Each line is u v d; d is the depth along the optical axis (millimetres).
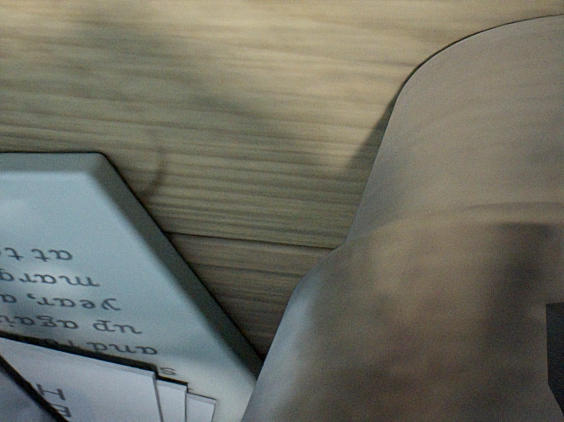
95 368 276
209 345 262
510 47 163
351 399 118
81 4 195
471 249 128
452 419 109
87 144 227
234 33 191
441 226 133
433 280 126
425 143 157
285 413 124
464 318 120
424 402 113
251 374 271
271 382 133
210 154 218
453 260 128
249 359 271
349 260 140
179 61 200
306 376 127
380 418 113
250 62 195
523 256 124
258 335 269
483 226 130
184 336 262
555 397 101
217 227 237
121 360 282
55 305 268
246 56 194
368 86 192
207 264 250
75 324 273
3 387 279
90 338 277
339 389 120
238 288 255
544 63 157
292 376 129
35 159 230
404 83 189
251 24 188
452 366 115
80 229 237
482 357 115
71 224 236
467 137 151
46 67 212
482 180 142
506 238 127
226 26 190
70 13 198
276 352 139
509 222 129
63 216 235
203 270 253
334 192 217
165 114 213
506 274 123
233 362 266
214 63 198
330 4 180
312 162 212
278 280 247
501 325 117
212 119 210
